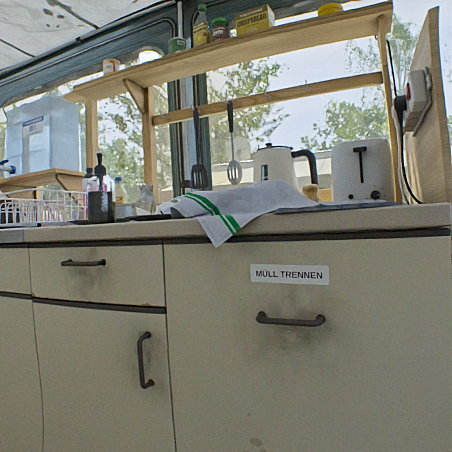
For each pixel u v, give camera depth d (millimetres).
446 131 552
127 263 771
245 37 1123
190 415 706
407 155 1044
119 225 760
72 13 1523
